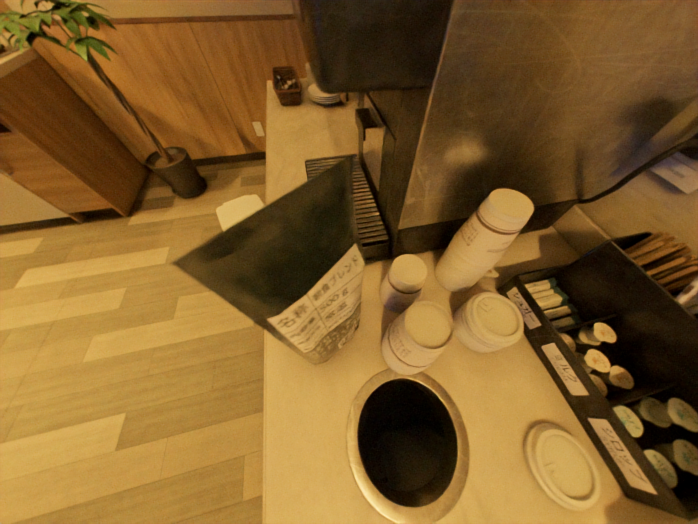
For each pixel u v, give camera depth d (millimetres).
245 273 127
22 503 867
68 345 1191
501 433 296
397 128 290
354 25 151
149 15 1309
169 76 1542
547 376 335
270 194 550
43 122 1285
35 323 1253
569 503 249
